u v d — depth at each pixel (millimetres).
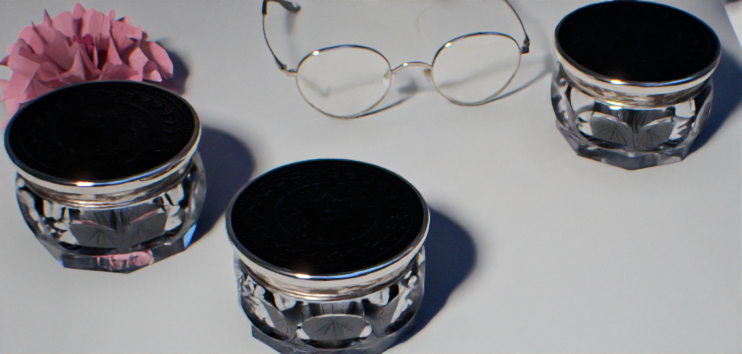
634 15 813
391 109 832
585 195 782
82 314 688
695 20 812
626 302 717
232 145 797
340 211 664
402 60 872
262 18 899
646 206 777
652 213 773
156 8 901
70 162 680
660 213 774
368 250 644
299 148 799
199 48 869
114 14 808
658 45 789
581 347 691
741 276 738
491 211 766
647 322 707
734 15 629
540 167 798
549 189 784
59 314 687
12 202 748
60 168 677
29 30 810
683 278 734
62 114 709
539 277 728
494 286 721
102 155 686
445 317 701
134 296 699
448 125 824
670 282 731
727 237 761
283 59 865
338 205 667
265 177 681
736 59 896
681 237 759
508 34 902
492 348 687
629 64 773
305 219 658
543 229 757
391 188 680
